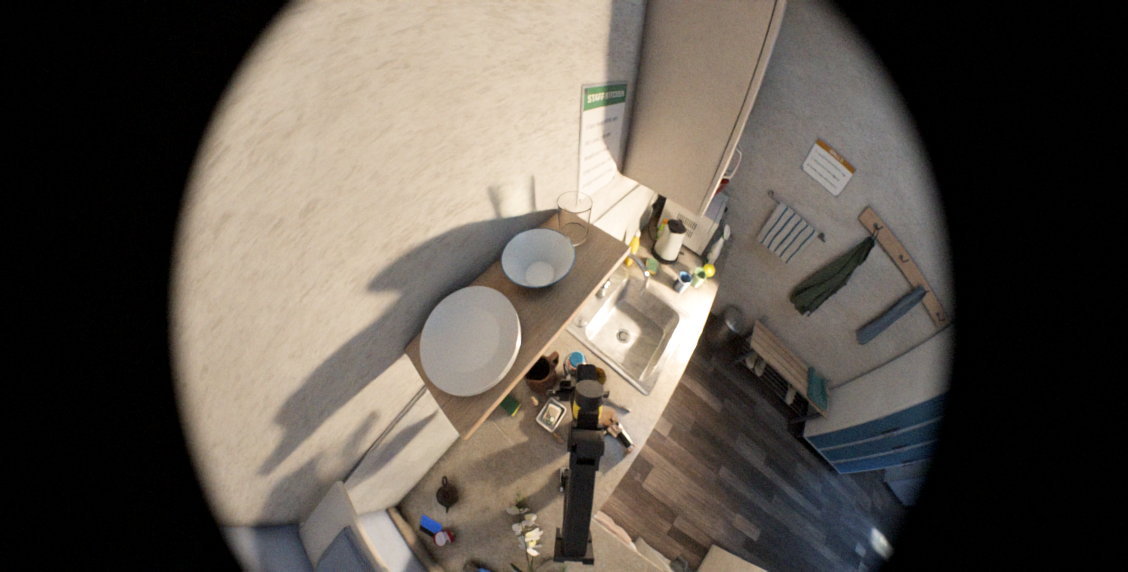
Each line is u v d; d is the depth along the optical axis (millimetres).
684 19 264
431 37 139
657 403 881
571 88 345
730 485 1337
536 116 336
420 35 129
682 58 342
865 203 516
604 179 655
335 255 201
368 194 203
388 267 282
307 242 160
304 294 180
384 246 260
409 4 94
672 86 414
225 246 69
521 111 308
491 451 792
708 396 1730
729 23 211
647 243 1336
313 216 155
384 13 85
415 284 342
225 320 84
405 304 343
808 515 1010
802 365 1357
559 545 351
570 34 254
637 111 531
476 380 336
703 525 1210
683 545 1152
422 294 366
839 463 1006
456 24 146
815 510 1009
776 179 929
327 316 222
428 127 216
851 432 834
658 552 1135
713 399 1714
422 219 291
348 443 337
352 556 216
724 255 1315
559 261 450
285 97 65
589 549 342
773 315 1478
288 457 200
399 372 402
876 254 563
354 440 352
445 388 322
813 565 712
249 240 94
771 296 1411
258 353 134
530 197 460
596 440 391
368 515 484
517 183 407
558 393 555
